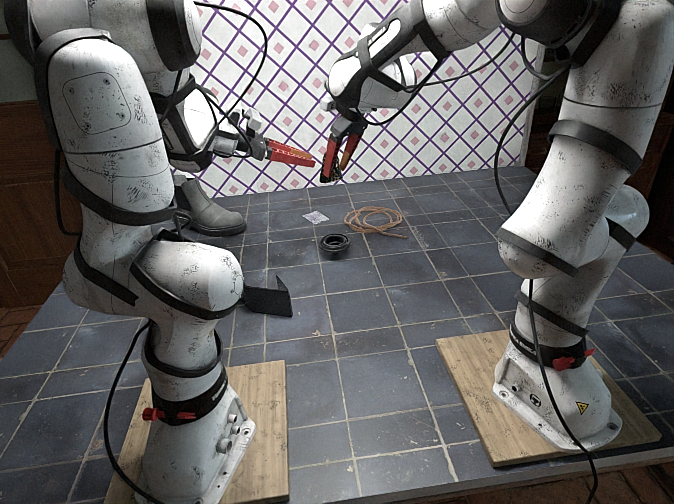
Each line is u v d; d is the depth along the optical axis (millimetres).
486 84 1642
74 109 444
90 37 458
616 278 1110
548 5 473
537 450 699
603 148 517
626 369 852
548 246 565
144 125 482
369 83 801
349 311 1063
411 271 1197
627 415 744
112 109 453
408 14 665
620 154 520
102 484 715
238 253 1343
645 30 461
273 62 1510
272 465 706
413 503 719
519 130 1757
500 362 822
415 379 865
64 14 471
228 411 710
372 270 1213
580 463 699
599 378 719
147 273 544
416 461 714
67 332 1063
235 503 657
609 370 853
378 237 1374
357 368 900
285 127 1633
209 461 664
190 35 513
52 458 763
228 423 709
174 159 860
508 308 1035
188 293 536
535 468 691
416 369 887
